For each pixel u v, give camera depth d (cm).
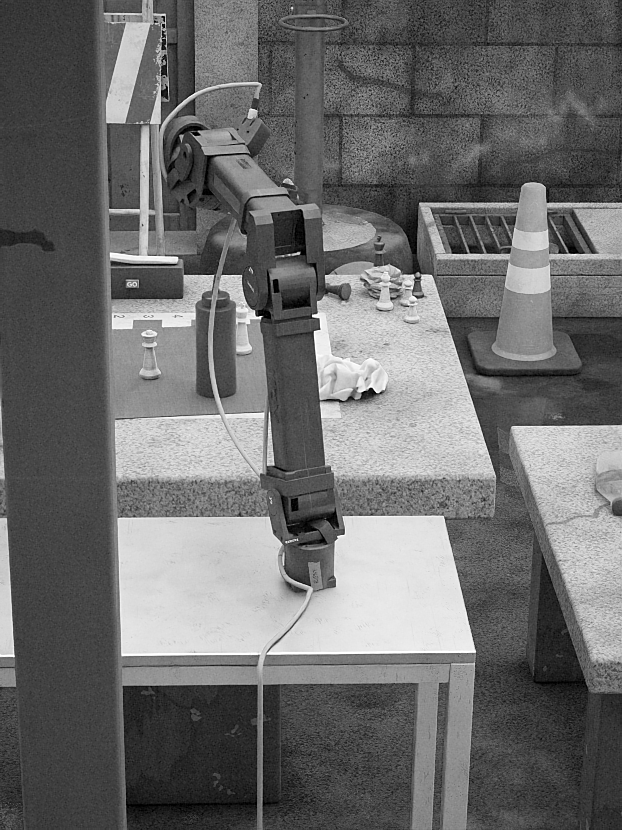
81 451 28.5
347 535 250.4
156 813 313.5
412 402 286.6
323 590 236.6
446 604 233.8
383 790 320.4
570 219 562.1
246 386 291.0
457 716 226.9
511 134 565.4
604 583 296.8
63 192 26.9
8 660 221.5
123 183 571.2
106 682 30.1
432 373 297.3
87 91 26.4
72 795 30.8
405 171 568.3
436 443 273.0
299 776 323.9
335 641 225.2
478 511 265.5
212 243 528.9
